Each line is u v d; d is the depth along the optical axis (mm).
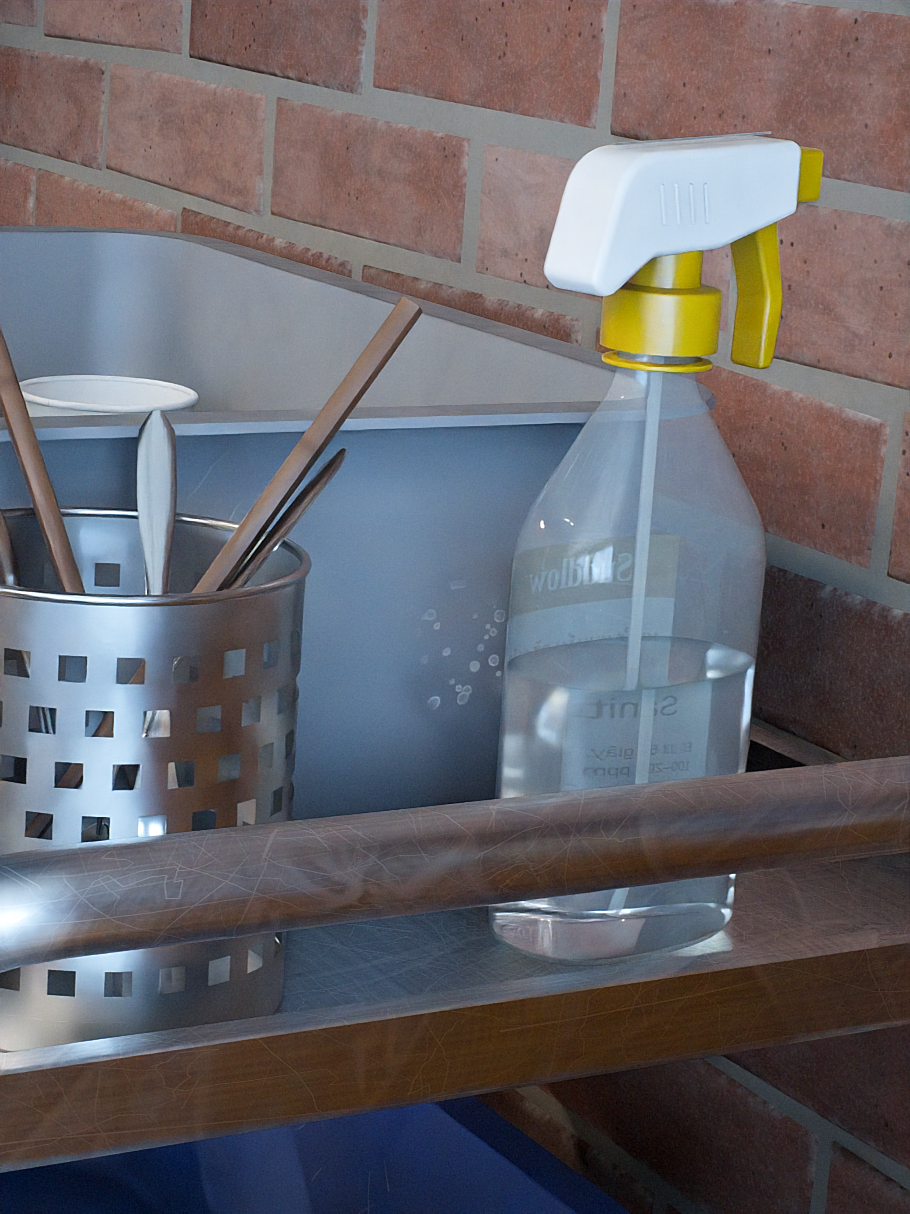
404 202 1441
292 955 867
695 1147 1263
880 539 1128
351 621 950
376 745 970
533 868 679
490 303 1372
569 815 687
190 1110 752
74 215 1810
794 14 1153
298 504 821
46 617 748
